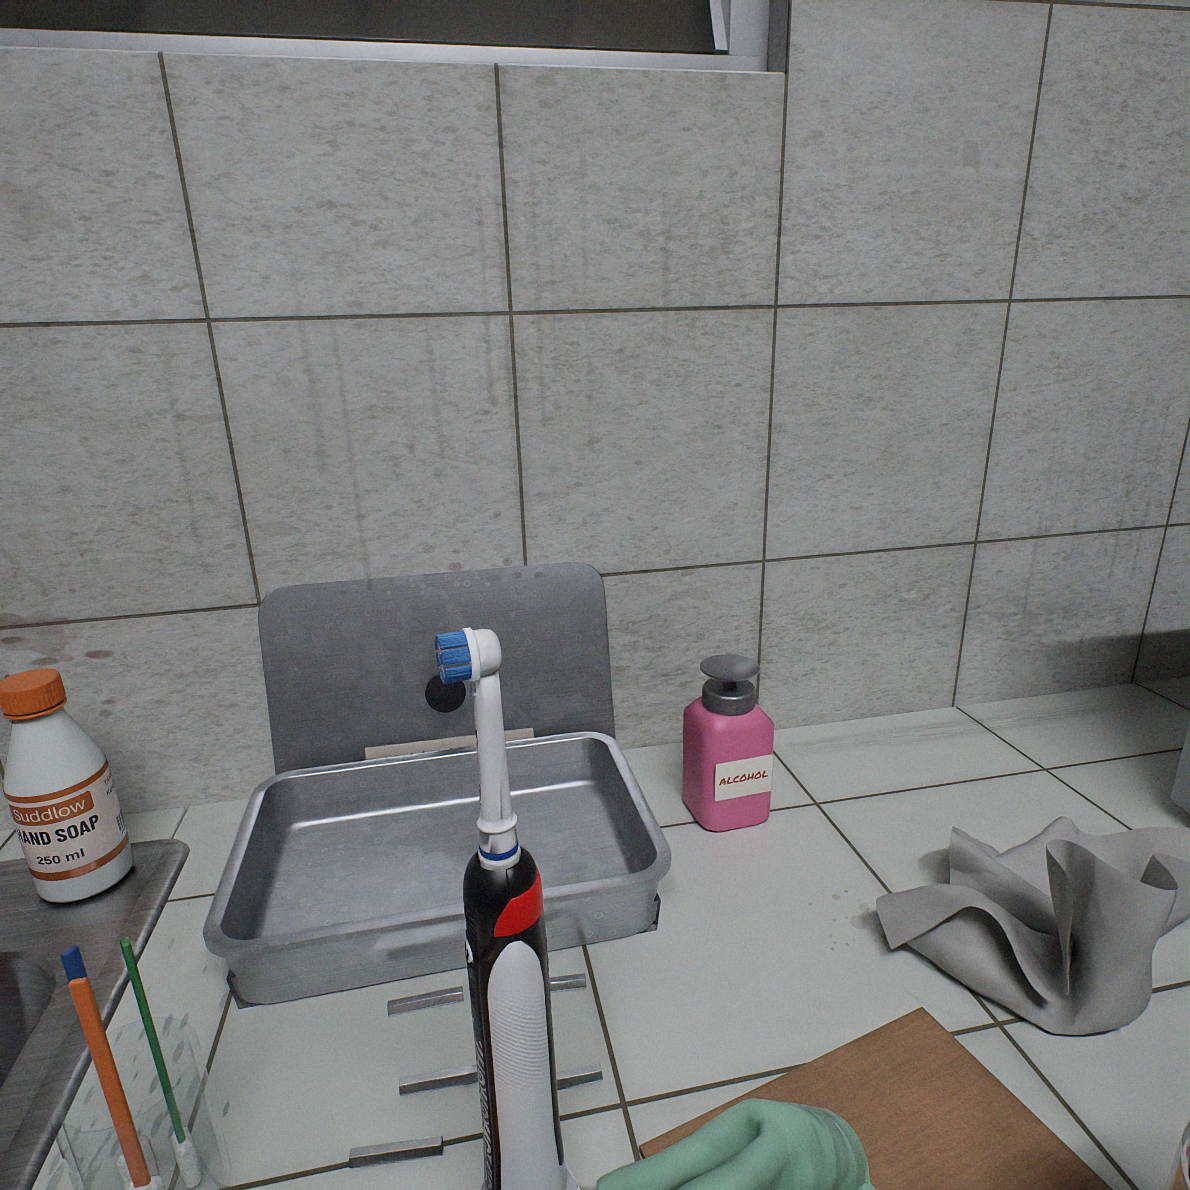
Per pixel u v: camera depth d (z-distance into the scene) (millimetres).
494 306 532
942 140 557
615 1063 378
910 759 634
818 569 649
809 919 466
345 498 553
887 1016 399
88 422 505
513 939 238
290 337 513
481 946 240
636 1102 358
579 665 610
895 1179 319
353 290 511
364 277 510
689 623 640
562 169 513
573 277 536
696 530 615
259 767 605
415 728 590
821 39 520
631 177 523
